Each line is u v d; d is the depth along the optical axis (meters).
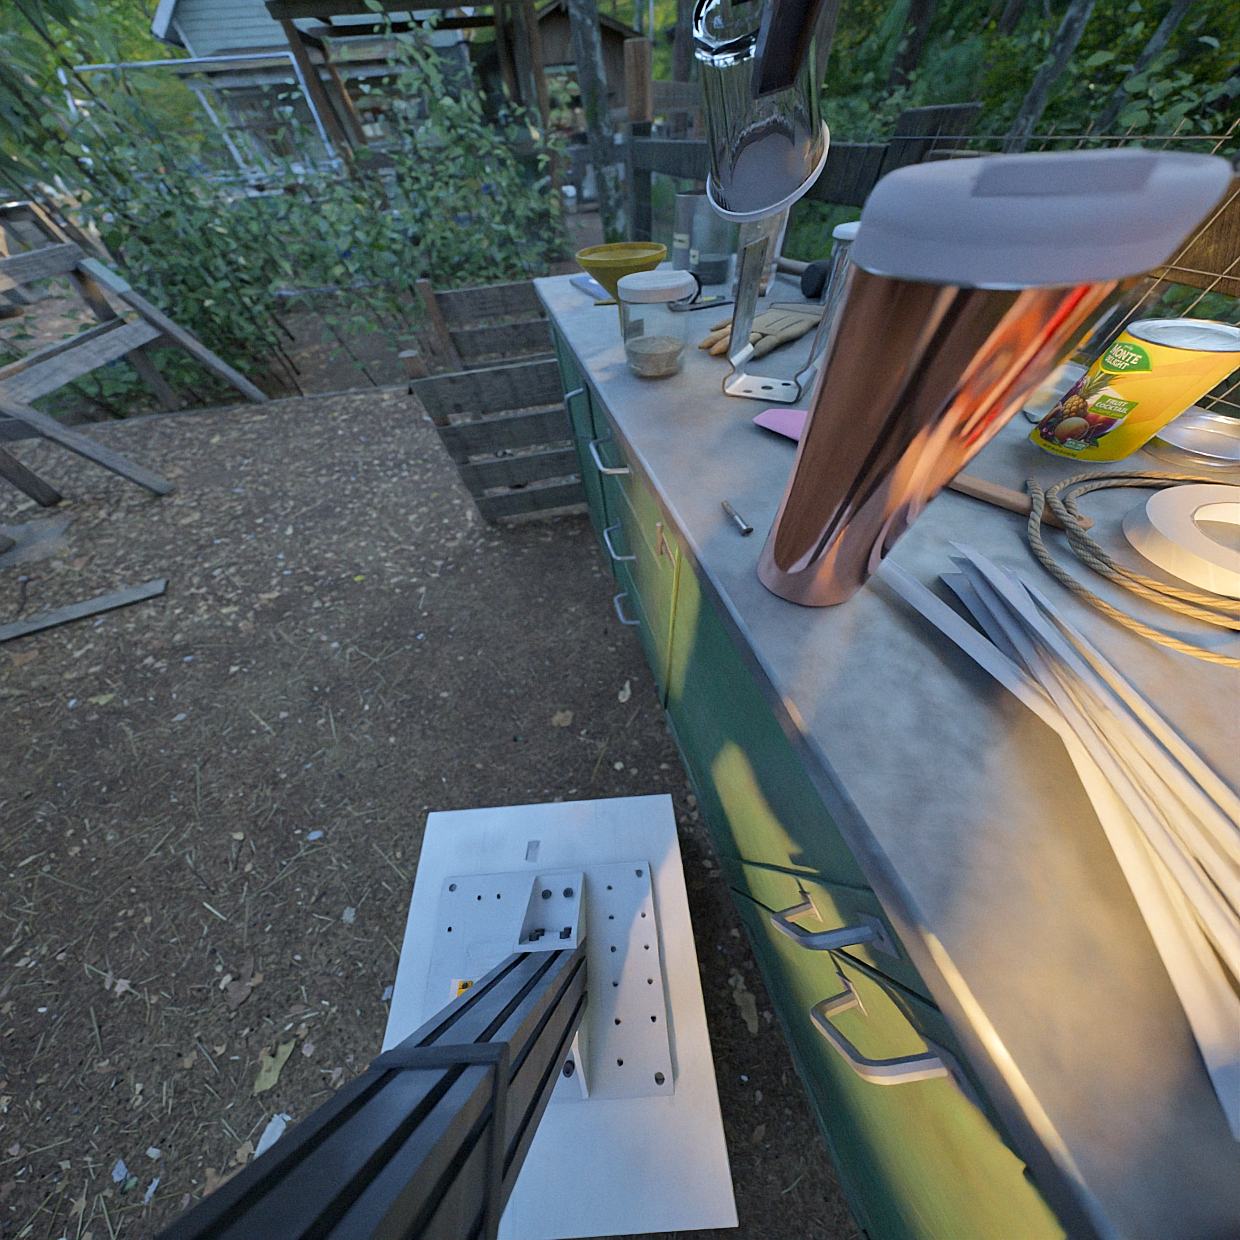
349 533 1.663
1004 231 0.104
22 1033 0.752
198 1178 0.632
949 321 0.123
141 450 2.261
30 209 5.935
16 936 0.848
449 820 0.534
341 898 0.856
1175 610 0.255
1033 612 0.226
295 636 1.327
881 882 0.186
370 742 1.077
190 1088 0.694
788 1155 0.613
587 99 2.221
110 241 2.224
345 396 2.578
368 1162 0.132
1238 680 0.225
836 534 0.213
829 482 0.192
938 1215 0.282
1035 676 0.216
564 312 0.745
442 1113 0.153
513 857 0.502
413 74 1.878
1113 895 0.169
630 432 0.444
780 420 0.415
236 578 1.524
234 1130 0.662
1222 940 0.140
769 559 0.267
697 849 0.875
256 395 2.544
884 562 0.285
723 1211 0.332
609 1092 0.370
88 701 1.213
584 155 6.612
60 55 2.215
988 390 0.138
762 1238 0.570
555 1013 0.293
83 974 0.801
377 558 1.553
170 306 2.626
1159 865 0.169
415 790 0.990
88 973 0.801
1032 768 0.202
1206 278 0.432
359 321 2.667
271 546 1.639
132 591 1.489
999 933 0.164
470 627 1.305
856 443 0.169
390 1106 0.160
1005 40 5.131
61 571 1.613
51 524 1.819
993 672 0.222
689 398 0.489
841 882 0.282
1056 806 0.191
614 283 0.553
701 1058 0.386
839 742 0.216
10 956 0.827
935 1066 0.206
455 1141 0.149
